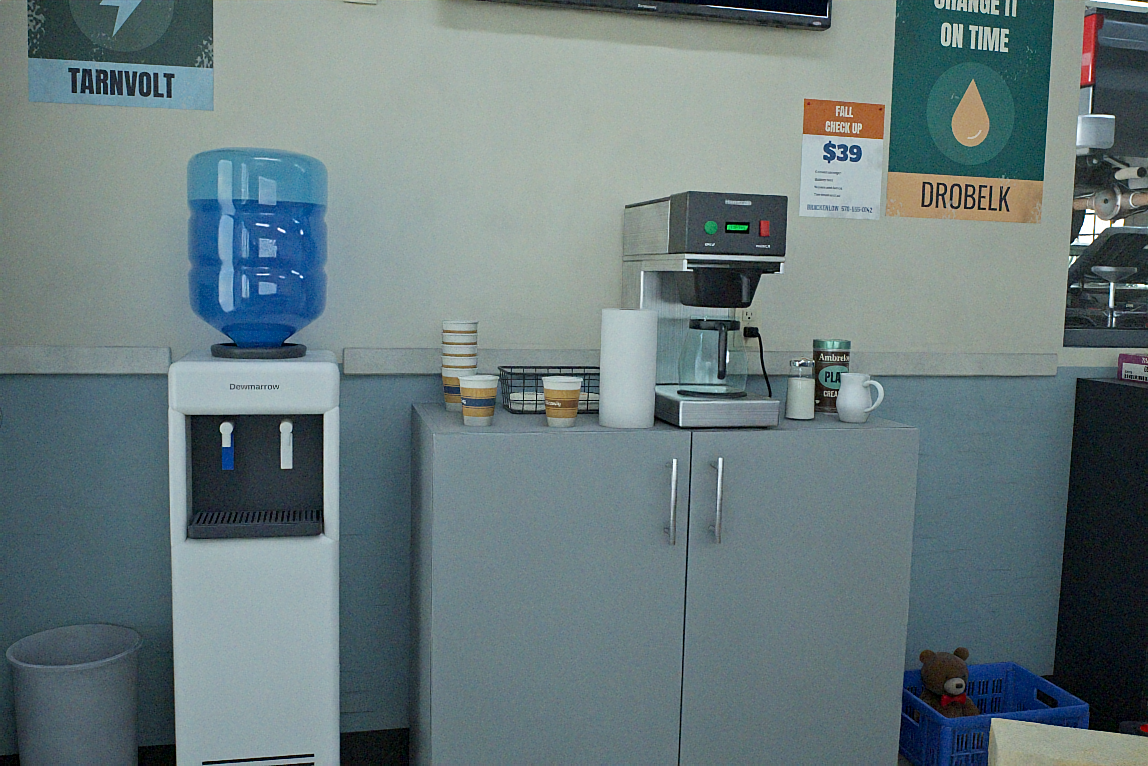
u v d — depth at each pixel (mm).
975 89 2595
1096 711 2679
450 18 2275
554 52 2337
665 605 2055
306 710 2021
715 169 2457
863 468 2127
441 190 2310
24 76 2086
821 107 2501
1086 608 2718
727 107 2447
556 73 2343
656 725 2079
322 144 2240
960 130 2597
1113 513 2626
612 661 2041
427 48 2270
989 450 2718
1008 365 2691
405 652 2404
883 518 2151
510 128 2332
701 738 2106
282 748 2017
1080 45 2655
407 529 2374
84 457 2192
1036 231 2682
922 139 2574
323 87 2227
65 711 1966
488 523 1952
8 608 2187
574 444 1975
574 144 2370
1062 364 2744
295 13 2197
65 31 2094
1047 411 2748
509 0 2240
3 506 2164
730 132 2456
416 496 2234
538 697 2013
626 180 2408
